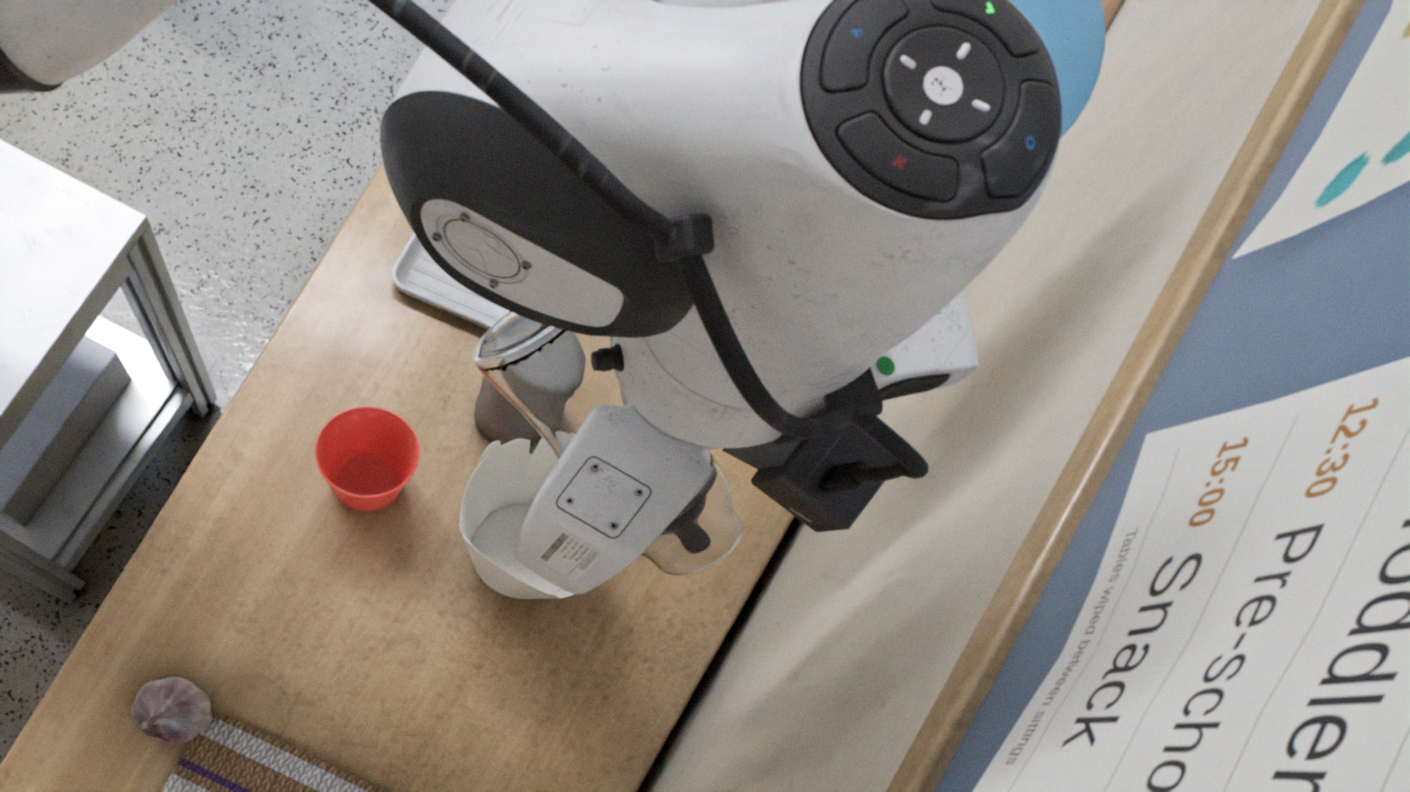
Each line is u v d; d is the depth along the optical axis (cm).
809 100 27.5
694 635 88.5
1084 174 74.2
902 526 68.9
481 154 32.1
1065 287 65.8
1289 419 35.7
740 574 89.0
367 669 88.2
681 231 30.4
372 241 91.7
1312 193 42.2
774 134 28.1
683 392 40.7
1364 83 43.5
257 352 169.1
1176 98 66.2
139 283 118.5
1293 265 41.5
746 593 88.9
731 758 74.6
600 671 88.2
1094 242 65.5
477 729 87.7
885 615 63.3
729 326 32.1
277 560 89.0
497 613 88.6
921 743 45.9
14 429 112.5
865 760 55.1
